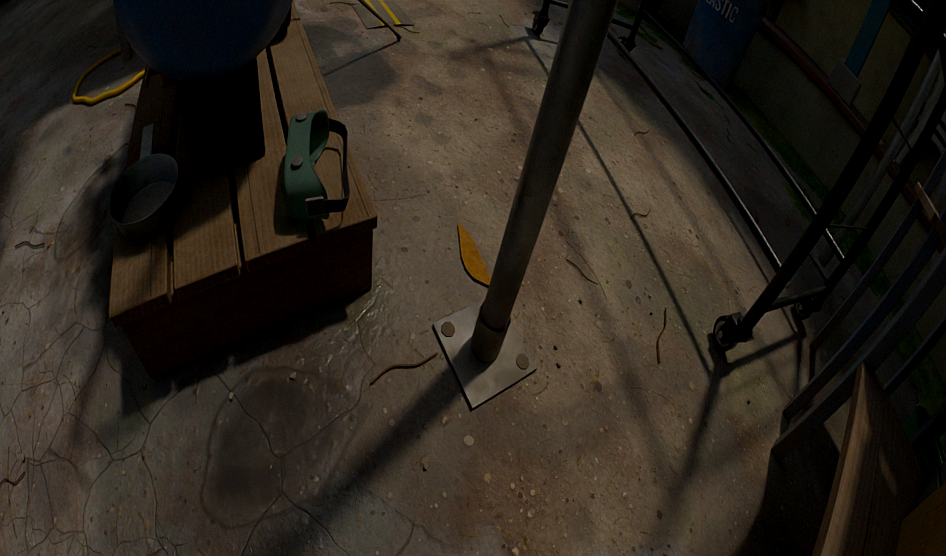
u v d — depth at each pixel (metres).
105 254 0.498
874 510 0.310
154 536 0.337
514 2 1.654
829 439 0.727
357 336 0.579
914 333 1.327
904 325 0.398
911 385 1.043
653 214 0.983
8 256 0.392
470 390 0.575
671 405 0.664
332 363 0.544
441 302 0.655
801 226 1.345
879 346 0.444
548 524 0.502
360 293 0.621
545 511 0.511
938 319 1.264
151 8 0.270
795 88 1.889
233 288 0.453
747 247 1.064
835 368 0.605
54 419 0.332
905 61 0.331
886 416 0.418
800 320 0.955
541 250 0.787
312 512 0.430
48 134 0.575
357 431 0.503
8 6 0.895
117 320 0.335
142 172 0.416
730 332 0.734
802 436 0.598
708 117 1.606
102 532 0.303
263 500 0.417
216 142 0.460
